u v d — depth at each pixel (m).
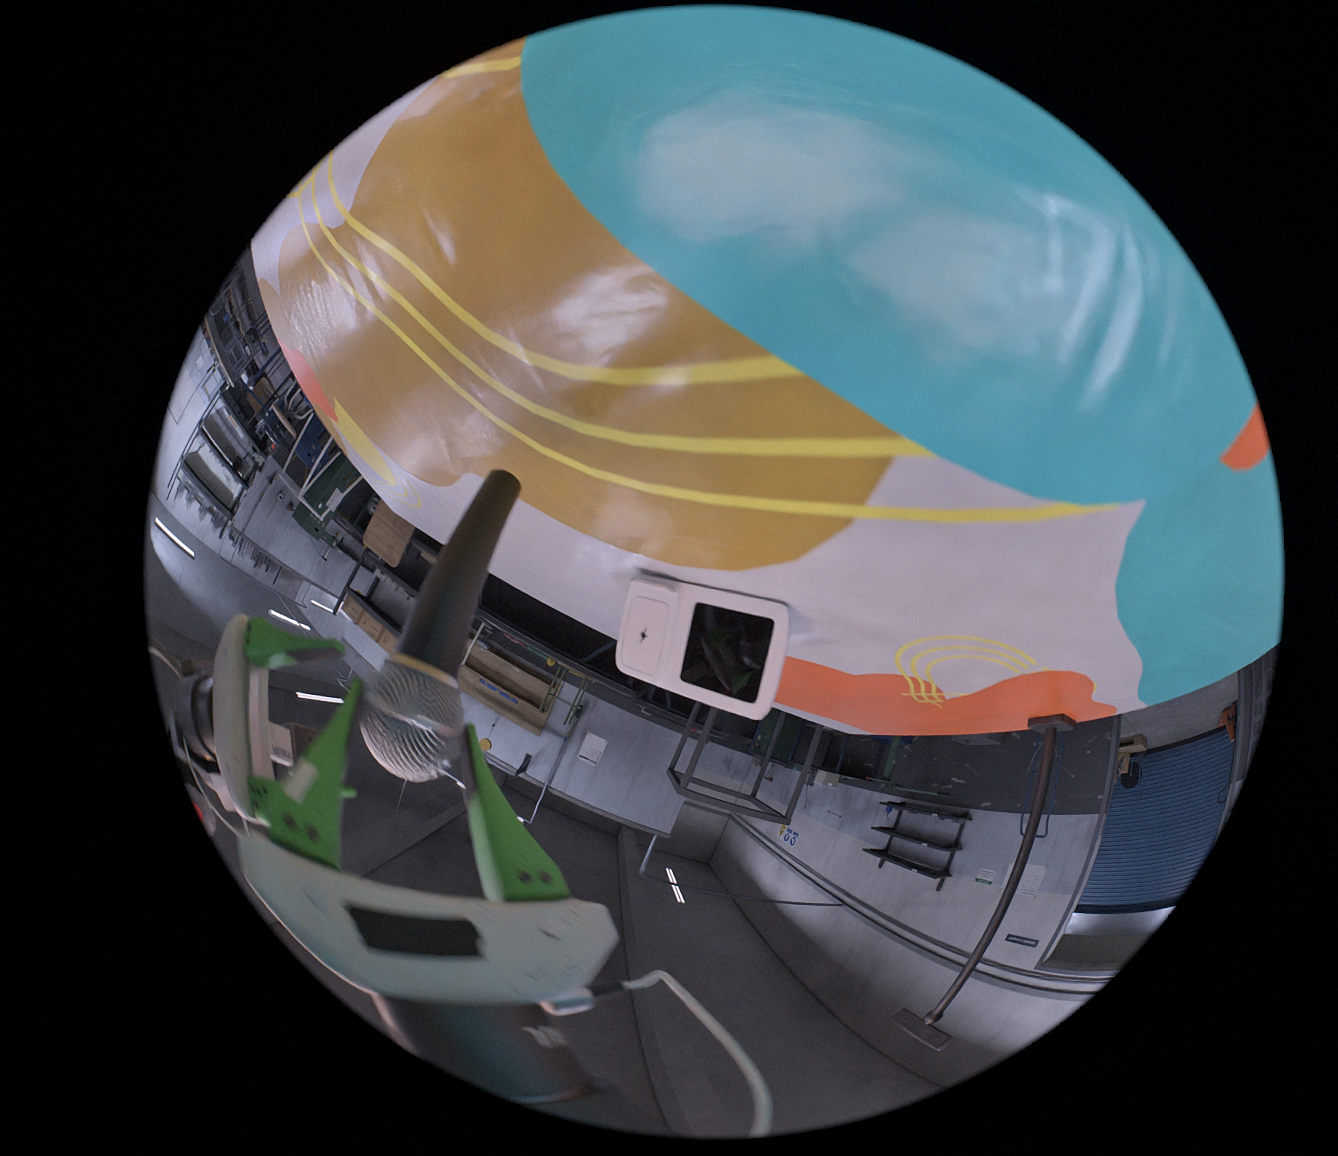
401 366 0.175
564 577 0.486
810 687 0.512
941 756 3.223
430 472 0.343
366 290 0.103
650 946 2.420
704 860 6.794
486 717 2.843
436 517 0.523
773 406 0.135
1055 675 0.213
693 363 0.129
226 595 1.892
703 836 7.042
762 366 0.120
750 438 0.156
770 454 0.160
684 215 0.073
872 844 3.322
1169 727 1.266
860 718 0.603
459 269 0.099
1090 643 0.158
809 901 3.480
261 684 0.071
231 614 1.857
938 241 0.054
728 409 0.145
